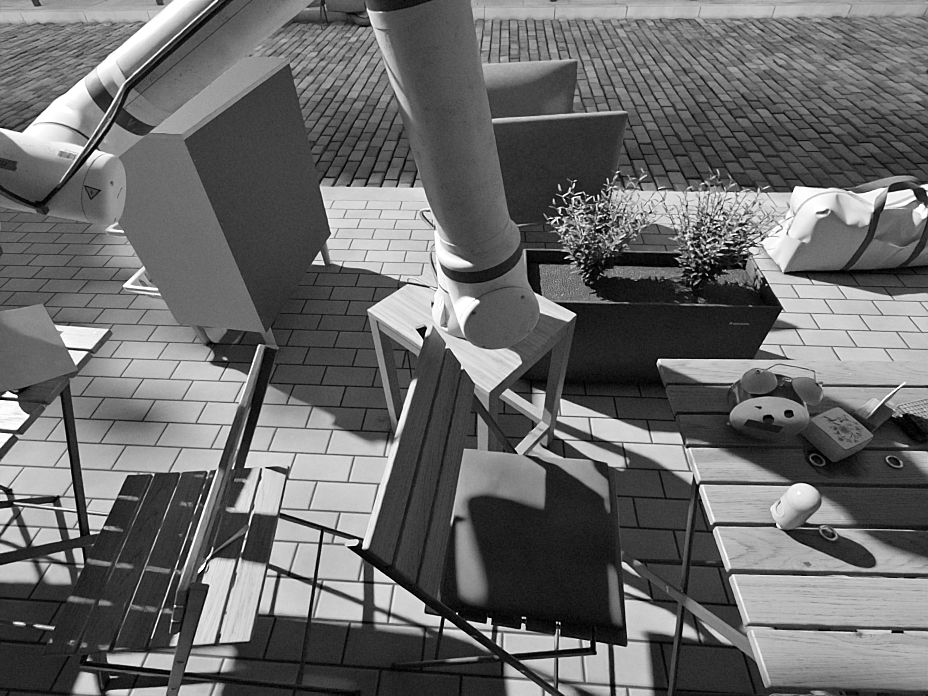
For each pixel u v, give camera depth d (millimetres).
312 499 1532
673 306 1541
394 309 1266
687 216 1445
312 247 2156
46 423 1760
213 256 1624
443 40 603
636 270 1743
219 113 1464
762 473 770
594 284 1691
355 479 1578
